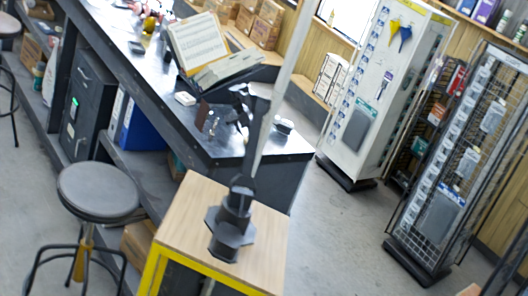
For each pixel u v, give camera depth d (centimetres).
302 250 364.0
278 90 201.5
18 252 253.9
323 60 635.4
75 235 280.5
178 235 163.0
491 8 460.6
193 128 214.5
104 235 275.8
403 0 428.8
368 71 456.6
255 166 214.9
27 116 357.6
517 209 468.2
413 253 398.5
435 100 525.7
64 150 323.6
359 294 348.7
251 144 173.6
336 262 369.8
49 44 344.1
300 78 639.3
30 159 319.1
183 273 226.8
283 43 686.6
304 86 617.3
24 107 362.4
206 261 158.2
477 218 389.9
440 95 521.5
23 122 349.4
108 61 264.6
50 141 327.1
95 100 289.0
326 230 402.3
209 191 192.8
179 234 163.6
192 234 166.5
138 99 242.3
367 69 457.3
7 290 233.0
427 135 533.1
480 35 490.0
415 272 394.1
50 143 326.7
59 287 246.8
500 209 479.5
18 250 255.0
